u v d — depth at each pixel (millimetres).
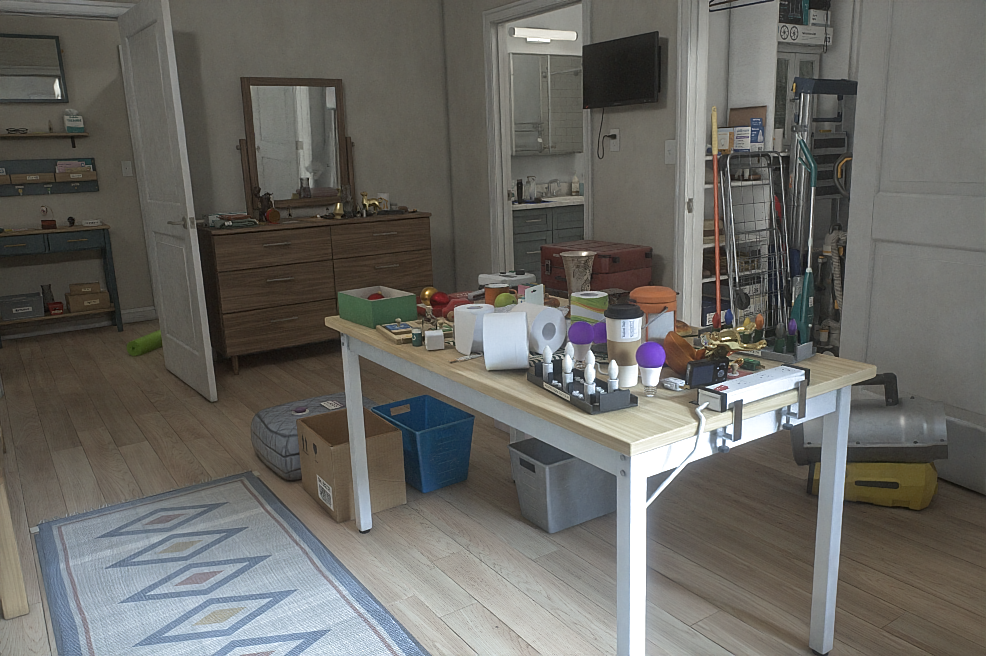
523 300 2003
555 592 2221
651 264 3925
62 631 2112
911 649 1920
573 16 6011
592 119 4295
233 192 4813
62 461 3339
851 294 3106
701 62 3691
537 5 4523
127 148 5976
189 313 4116
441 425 2854
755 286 4032
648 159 3991
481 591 2240
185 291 4107
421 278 5094
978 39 2526
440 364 1871
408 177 5461
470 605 2172
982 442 2686
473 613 2134
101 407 4063
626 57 3863
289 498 2897
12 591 2173
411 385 4254
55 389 4420
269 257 4509
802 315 4090
